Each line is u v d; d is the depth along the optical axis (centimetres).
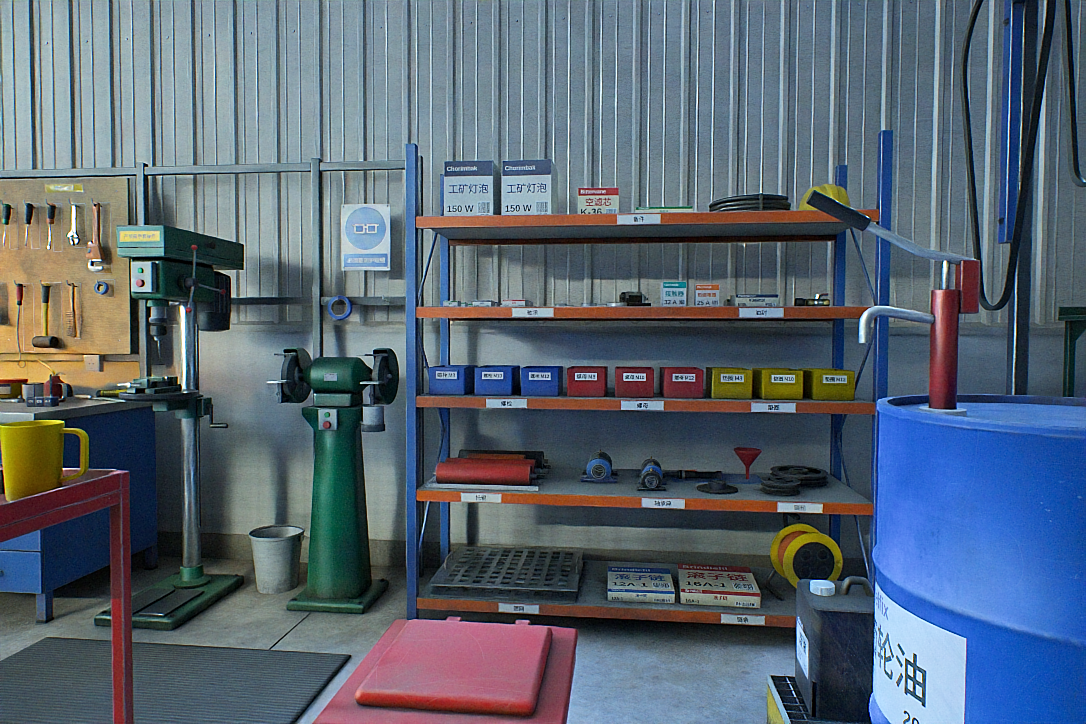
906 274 317.1
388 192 343.5
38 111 363.5
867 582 187.8
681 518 331.0
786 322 323.6
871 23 315.2
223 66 351.1
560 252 334.8
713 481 276.5
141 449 332.0
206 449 357.5
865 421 319.9
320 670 237.9
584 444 335.1
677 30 325.1
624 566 312.6
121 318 341.0
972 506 102.7
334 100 345.1
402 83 340.0
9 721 206.0
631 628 274.9
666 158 327.6
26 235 339.6
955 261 117.3
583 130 331.6
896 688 116.8
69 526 289.1
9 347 348.5
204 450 357.7
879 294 250.7
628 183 330.0
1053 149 308.3
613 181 330.8
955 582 105.2
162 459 360.5
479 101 336.8
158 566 345.8
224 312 321.1
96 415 303.5
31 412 271.3
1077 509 93.5
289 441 352.2
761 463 325.9
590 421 334.4
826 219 252.3
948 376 116.7
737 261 325.5
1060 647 95.0
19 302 342.2
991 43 308.8
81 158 361.4
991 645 100.9
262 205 351.2
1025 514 97.3
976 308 116.6
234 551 356.8
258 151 350.3
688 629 274.2
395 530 347.4
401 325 342.4
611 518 334.8
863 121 316.9
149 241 274.6
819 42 318.1
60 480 148.1
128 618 158.2
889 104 314.1
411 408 272.1
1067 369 292.3
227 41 350.4
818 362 321.4
